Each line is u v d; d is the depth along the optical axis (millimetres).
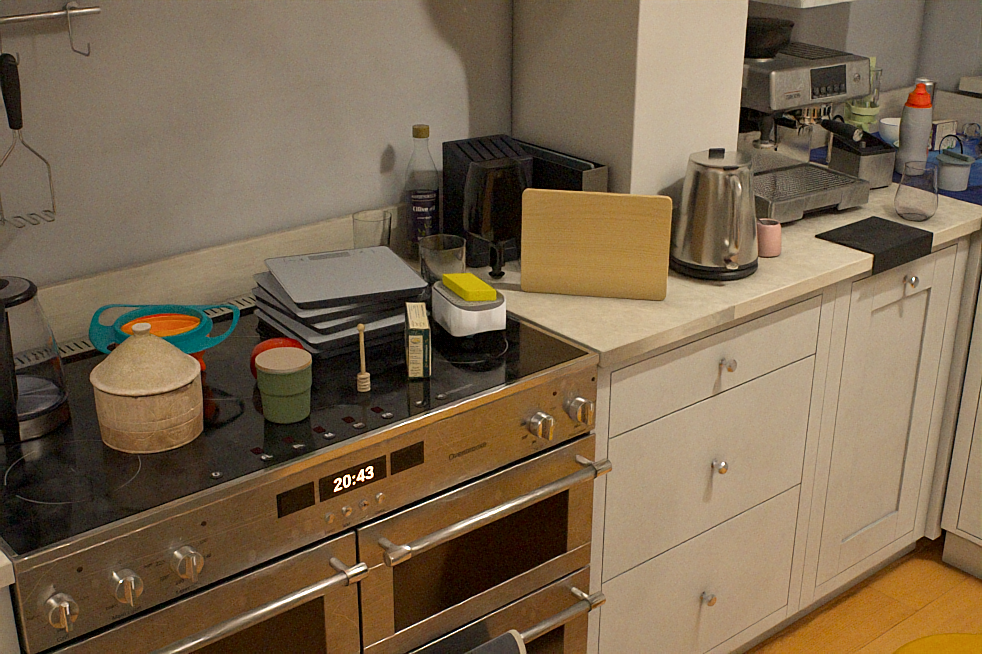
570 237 2353
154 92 2173
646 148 2484
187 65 2197
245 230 2372
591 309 2332
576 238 2351
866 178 3013
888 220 2805
